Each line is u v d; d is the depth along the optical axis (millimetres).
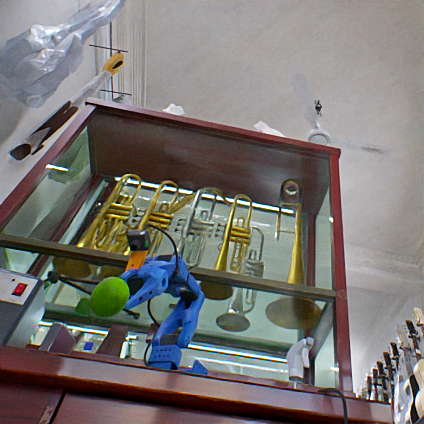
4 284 869
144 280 699
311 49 3308
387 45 3262
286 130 3776
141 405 541
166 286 719
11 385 529
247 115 3700
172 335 783
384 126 3706
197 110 3691
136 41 3308
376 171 4012
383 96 3529
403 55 3305
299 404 559
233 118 3725
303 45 3292
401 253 4696
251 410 555
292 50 3320
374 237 4560
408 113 3616
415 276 4678
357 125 3712
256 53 3349
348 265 4594
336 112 3642
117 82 3381
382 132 3744
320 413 556
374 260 4672
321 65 3386
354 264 4620
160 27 3255
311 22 3180
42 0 2083
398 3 3068
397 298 5093
